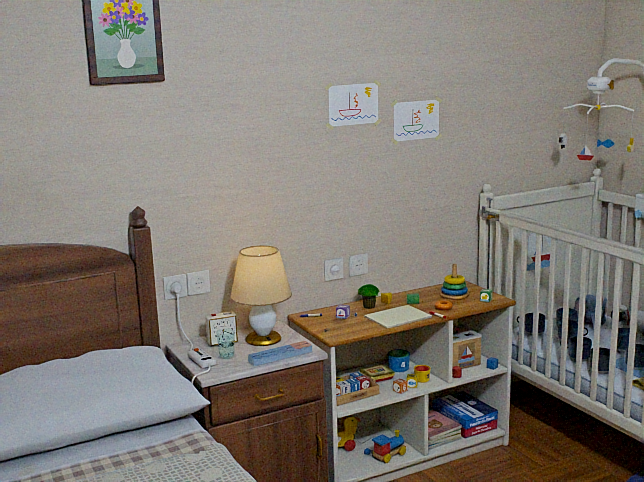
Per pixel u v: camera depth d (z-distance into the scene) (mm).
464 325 3461
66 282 2652
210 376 2617
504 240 3470
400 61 3117
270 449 2751
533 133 3498
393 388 3066
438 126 3260
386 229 3250
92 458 2201
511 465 3184
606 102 3609
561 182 3633
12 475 2136
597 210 3667
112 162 2688
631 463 3167
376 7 3020
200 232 2885
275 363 2704
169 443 2267
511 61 3363
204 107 2795
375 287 3156
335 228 3139
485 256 3418
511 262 3278
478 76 3301
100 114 2637
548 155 3564
